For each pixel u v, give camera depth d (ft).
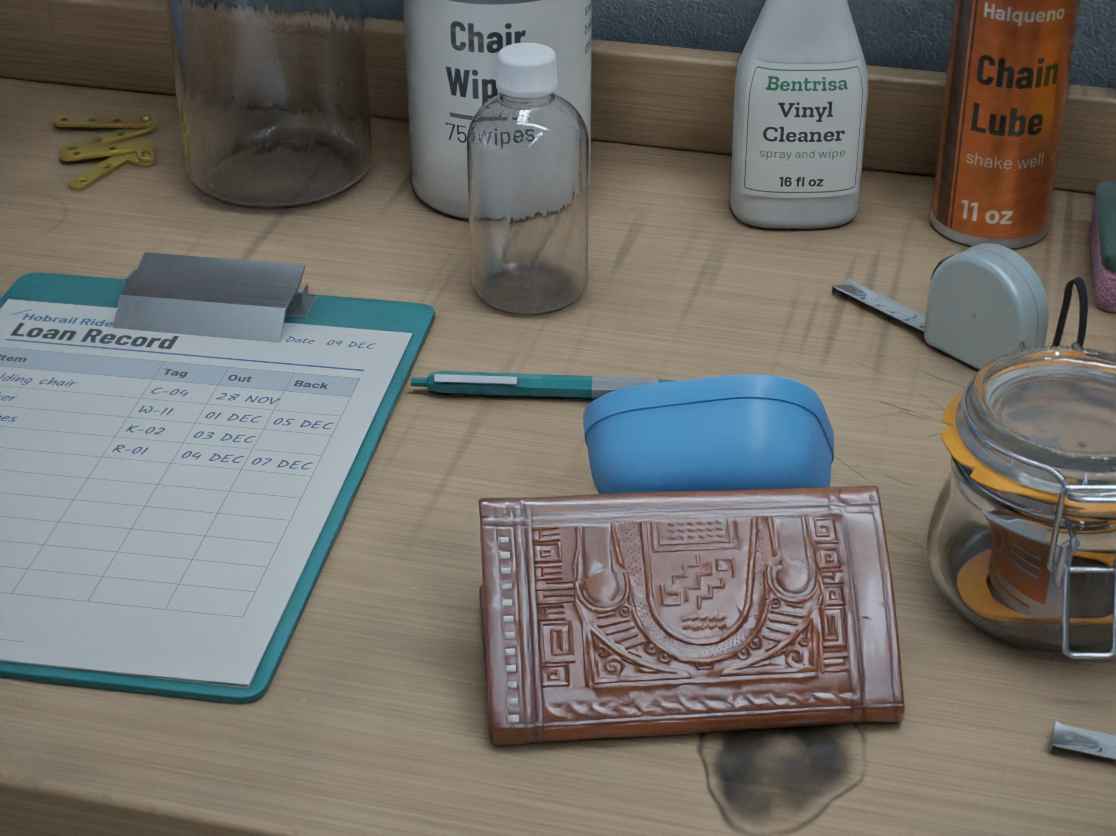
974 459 2.536
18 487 2.913
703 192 3.777
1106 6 3.668
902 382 3.190
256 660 2.571
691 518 2.518
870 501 2.550
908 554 2.798
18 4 4.141
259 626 2.633
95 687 2.555
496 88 3.515
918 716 2.507
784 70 3.473
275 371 3.190
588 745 2.463
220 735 2.480
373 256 3.560
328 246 3.593
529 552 2.484
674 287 3.460
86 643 2.606
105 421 3.064
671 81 3.860
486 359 3.254
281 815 2.360
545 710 2.442
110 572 2.736
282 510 2.860
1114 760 2.438
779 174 3.570
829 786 2.400
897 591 2.726
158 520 2.840
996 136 3.458
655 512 2.517
